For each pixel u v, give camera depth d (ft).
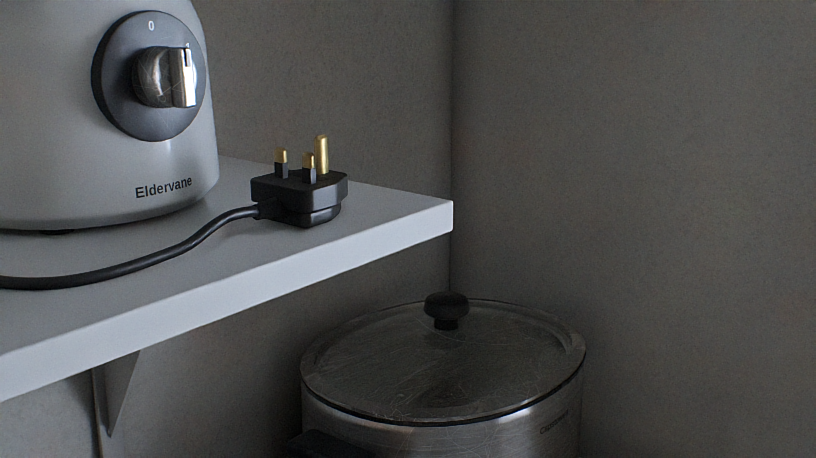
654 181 3.296
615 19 3.251
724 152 3.125
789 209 3.038
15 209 1.748
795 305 3.093
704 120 3.142
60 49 1.692
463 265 3.874
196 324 1.542
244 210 1.771
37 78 1.694
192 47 1.848
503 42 3.535
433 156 3.703
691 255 3.273
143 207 1.816
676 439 3.462
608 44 3.287
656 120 3.242
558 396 2.881
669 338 3.391
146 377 2.803
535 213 3.614
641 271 3.400
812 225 3.005
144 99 1.758
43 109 1.708
